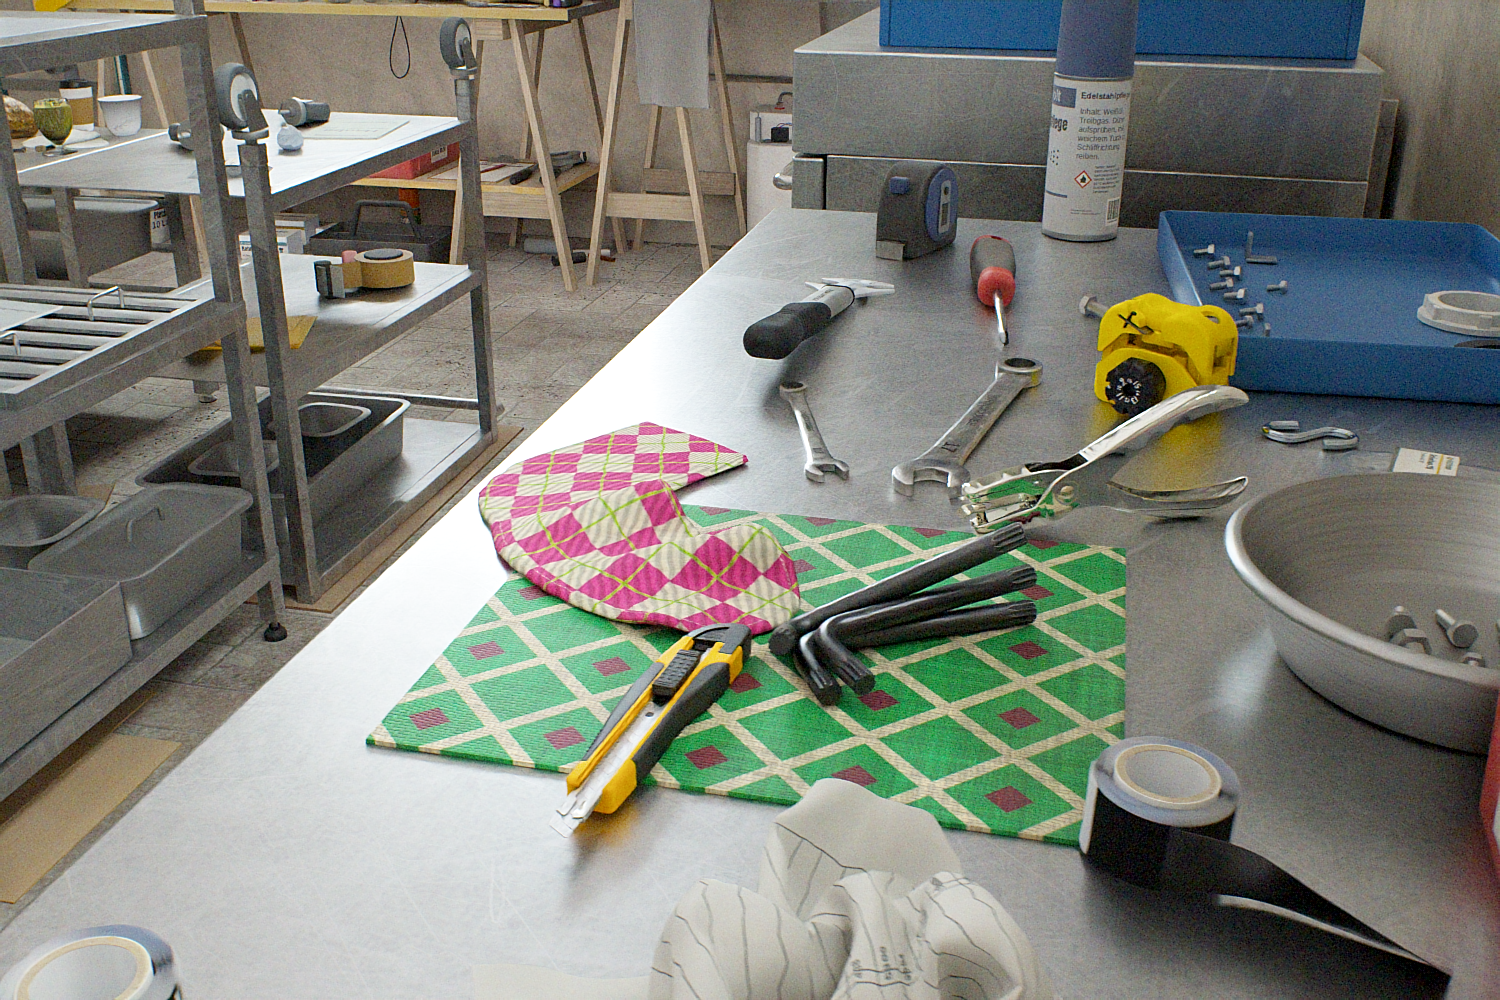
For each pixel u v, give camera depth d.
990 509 0.674
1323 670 0.533
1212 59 1.497
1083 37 1.170
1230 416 0.834
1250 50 1.519
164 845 0.460
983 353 0.941
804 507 0.710
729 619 0.588
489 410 3.089
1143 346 0.860
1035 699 0.541
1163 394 0.827
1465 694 0.490
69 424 3.235
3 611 1.970
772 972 0.333
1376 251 1.171
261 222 2.176
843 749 0.510
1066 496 0.677
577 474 0.733
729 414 0.832
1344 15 1.490
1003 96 1.519
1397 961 0.414
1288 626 0.540
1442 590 0.622
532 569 0.630
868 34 1.704
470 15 3.983
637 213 4.285
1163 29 1.526
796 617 0.579
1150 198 1.525
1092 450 0.679
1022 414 0.835
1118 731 0.521
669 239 4.855
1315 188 1.483
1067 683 0.552
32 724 1.759
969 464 0.763
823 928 0.347
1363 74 1.432
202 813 0.475
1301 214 1.496
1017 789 0.488
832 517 0.699
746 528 0.621
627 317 4.043
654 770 0.497
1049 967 0.411
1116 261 1.170
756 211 4.517
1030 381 0.876
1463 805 0.484
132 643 1.990
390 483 2.830
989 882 0.446
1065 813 0.475
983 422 0.801
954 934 0.319
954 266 1.151
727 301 1.052
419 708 0.533
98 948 0.374
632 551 0.625
